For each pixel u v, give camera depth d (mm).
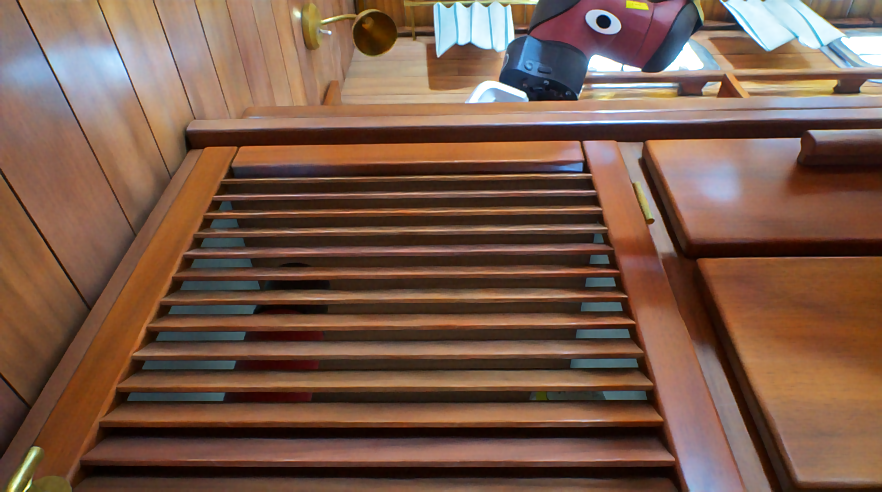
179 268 469
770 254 479
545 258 735
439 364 885
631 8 745
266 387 379
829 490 322
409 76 1502
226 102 739
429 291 450
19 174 390
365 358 397
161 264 467
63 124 434
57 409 369
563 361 876
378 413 368
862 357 382
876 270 441
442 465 338
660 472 384
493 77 1484
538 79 722
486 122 613
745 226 482
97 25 477
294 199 532
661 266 451
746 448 359
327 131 617
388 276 453
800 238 471
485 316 430
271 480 343
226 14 742
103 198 482
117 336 413
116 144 502
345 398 950
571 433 407
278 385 380
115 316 427
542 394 493
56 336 424
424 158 570
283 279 456
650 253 462
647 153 574
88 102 465
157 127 571
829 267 445
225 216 514
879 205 498
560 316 427
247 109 652
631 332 416
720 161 552
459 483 338
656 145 576
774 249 475
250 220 700
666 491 326
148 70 555
